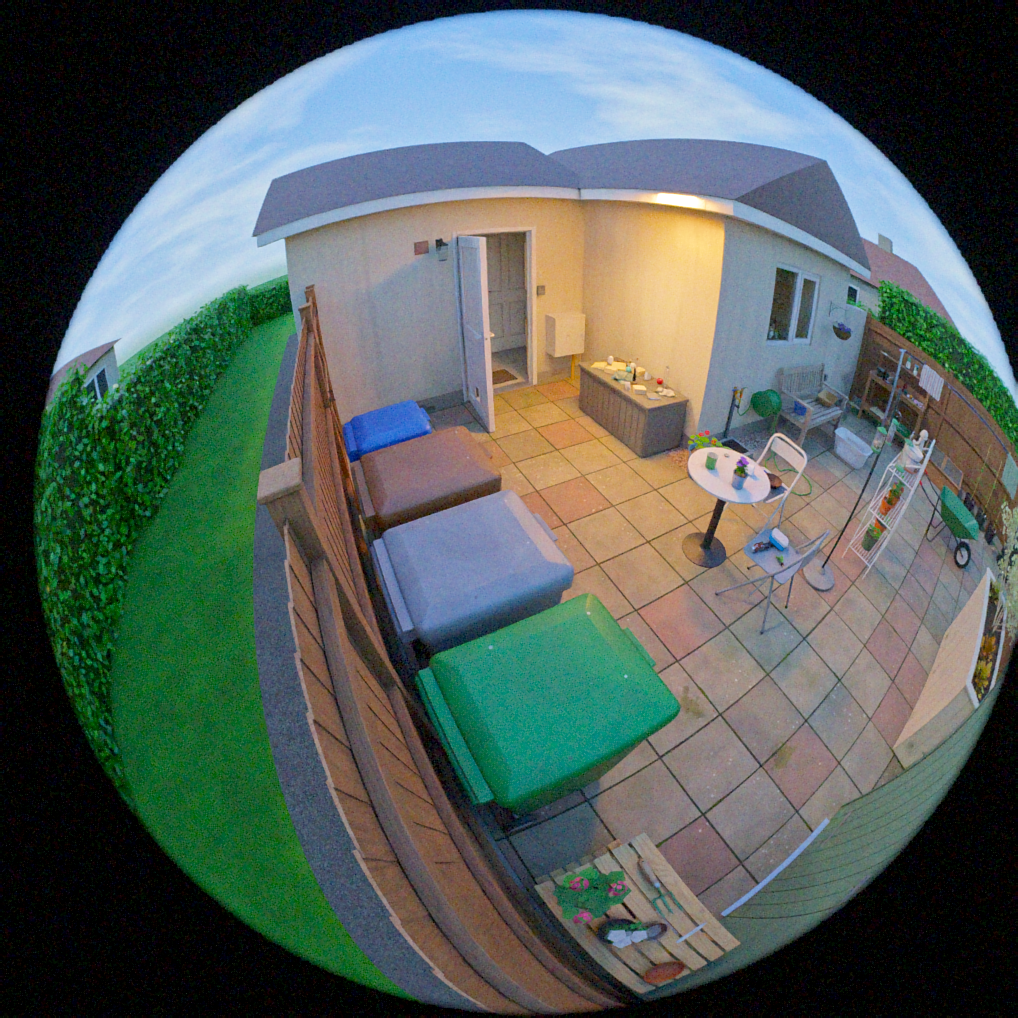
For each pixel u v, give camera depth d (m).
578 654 1.296
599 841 1.526
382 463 2.103
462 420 4.477
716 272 2.787
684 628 2.509
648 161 3.128
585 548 3.063
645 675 1.233
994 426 2.273
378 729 0.791
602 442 4.117
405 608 1.461
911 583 2.534
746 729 1.923
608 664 1.264
